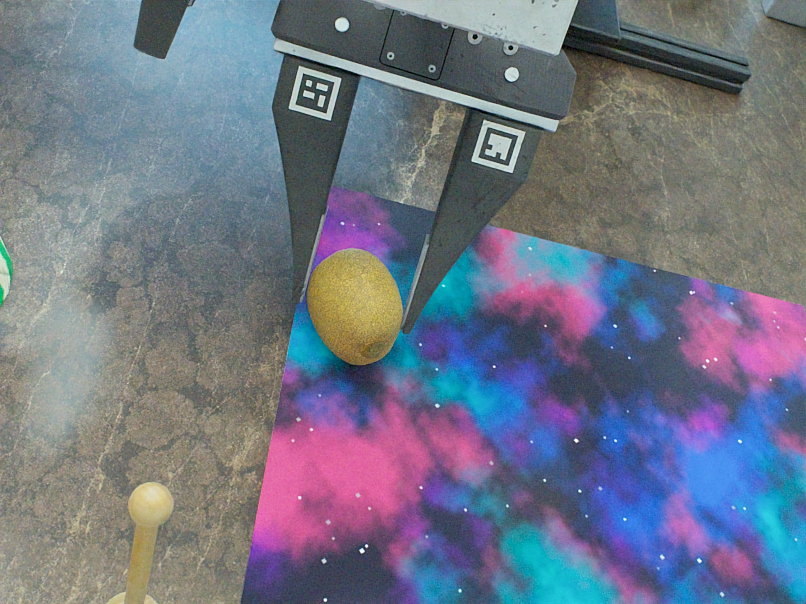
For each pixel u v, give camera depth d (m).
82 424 0.418
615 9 0.710
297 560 0.402
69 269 0.468
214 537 0.402
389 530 0.422
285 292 0.494
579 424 0.487
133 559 0.310
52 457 0.405
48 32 0.571
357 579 0.404
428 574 0.413
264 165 0.549
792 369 0.554
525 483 0.456
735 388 0.532
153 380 0.441
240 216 0.519
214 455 0.426
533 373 0.500
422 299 0.459
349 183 0.558
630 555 0.446
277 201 0.533
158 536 0.396
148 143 0.535
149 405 0.433
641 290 0.562
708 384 0.529
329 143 0.434
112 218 0.495
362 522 0.421
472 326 0.509
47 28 0.573
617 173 0.632
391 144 0.590
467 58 0.416
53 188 0.497
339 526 0.417
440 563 0.418
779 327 0.574
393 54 0.415
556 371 0.505
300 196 0.443
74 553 0.382
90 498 0.398
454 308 0.514
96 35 0.580
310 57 0.430
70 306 0.454
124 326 0.455
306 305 0.489
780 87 0.757
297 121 0.431
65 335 0.444
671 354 0.536
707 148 0.677
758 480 0.495
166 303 0.470
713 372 0.536
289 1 0.415
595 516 0.455
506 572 0.424
